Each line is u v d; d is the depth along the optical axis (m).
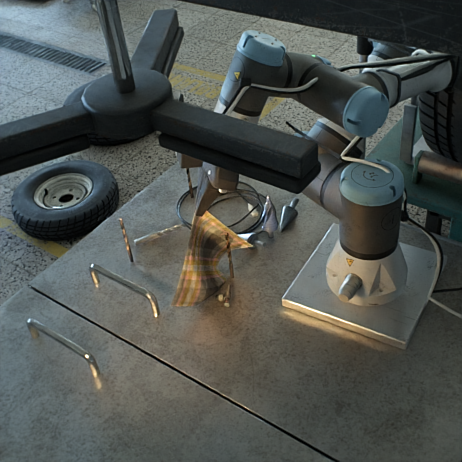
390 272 0.969
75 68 3.493
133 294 1.083
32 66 3.553
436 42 0.372
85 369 0.972
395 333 0.948
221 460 0.839
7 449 0.881
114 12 0.572
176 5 4.029
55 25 3.965
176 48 0.762
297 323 1.002
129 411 0.909
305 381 0.920
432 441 0.832
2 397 0.947
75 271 1.139
